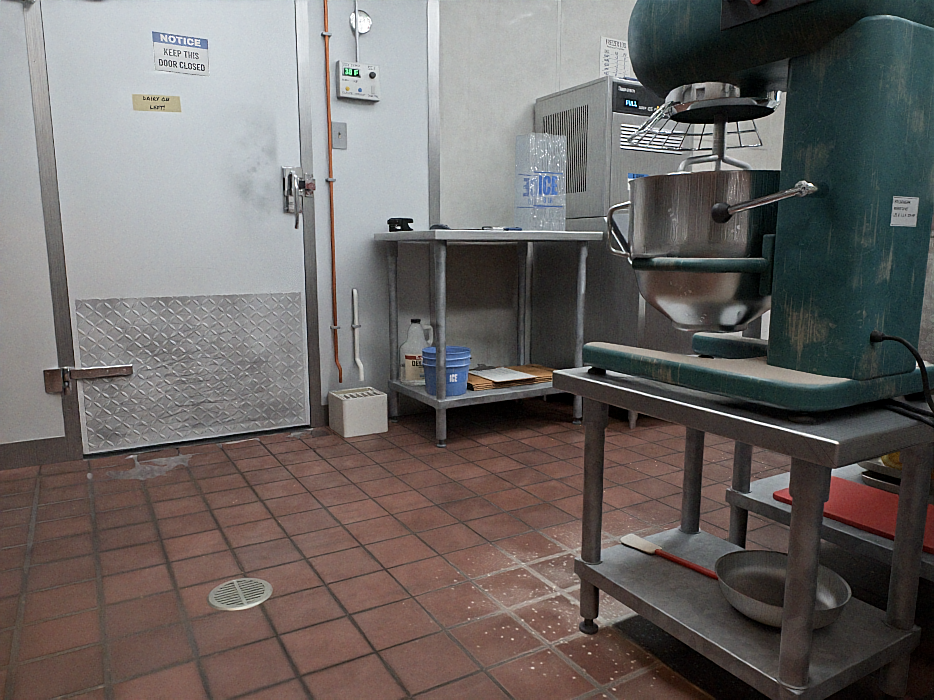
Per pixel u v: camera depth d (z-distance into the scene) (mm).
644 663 1313
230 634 1413
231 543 1850
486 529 1941
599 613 1493
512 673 1282
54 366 2508
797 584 972
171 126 2594
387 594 1576
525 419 3193
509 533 1913
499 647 1366
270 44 2735
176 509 2092
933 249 3634
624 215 3022
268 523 1985
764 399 982
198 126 2642
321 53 2843
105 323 2572
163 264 2647
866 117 918
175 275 2675
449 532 1921
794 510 967
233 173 2732
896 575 1140
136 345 2637
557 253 3327
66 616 1482
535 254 3485
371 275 3095
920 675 1275
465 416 3251
